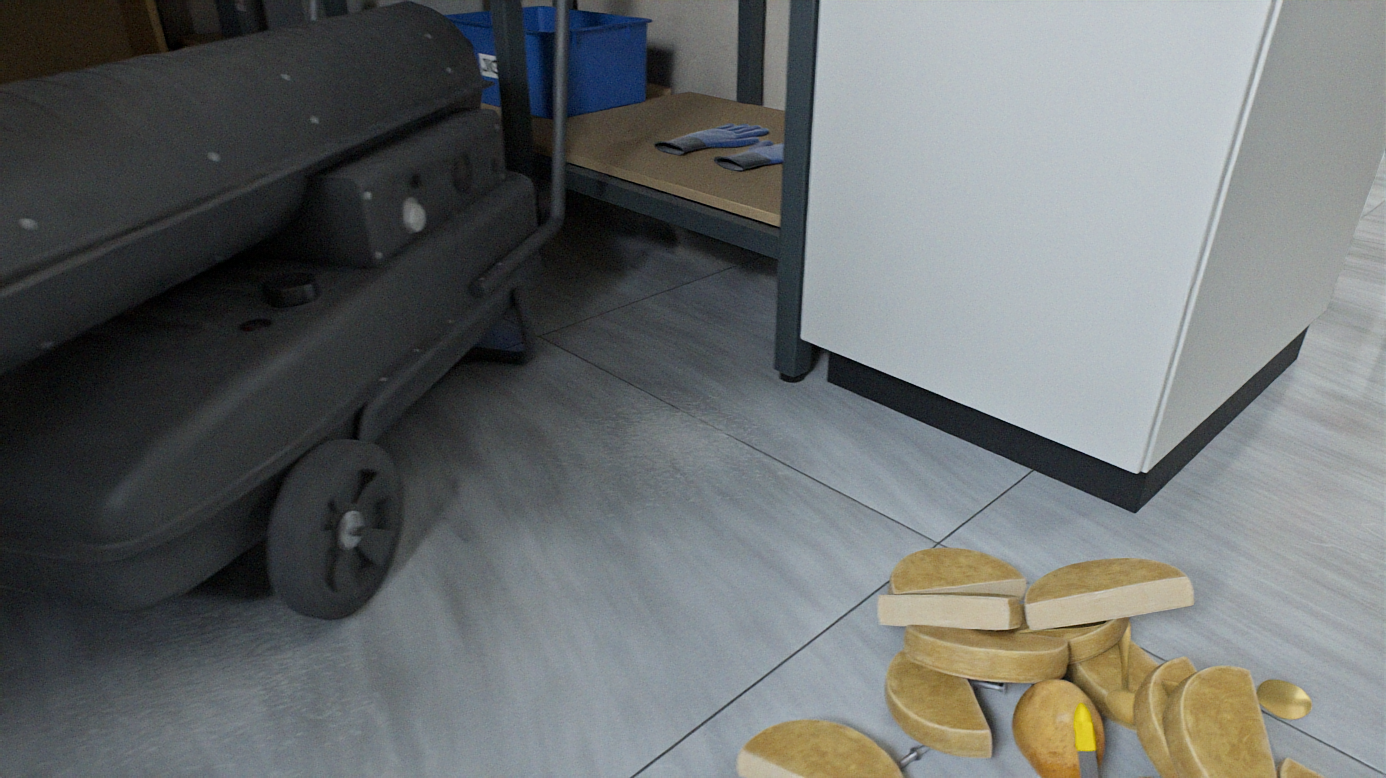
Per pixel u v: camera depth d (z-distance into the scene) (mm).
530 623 907
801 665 859
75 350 842
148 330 874
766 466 1155
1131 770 758
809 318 1253
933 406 1226
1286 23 794
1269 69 806
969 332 1077
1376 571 981
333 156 1012
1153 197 876
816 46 1118
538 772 753
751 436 1218
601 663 860
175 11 2926
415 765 758
